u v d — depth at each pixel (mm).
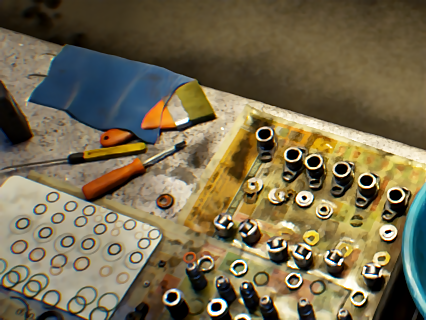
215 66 2837
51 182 1579
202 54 2862
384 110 2746
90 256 1498
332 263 1459
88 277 1478
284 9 2962
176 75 1696
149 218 1540
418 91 2784
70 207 1547
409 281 1279
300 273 1484
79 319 1444
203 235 1522
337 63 2843
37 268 1488
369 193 1543
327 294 1464
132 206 1554
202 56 2858
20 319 1446
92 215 1539
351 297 1451
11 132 1594
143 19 2939
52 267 1488
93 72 1684
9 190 1566
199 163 1600
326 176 1583
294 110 2746
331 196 1561
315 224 1532
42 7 2964
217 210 1547
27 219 1533
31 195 1560
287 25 2926
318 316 1444
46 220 1534
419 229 1344
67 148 1617
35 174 1588
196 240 1517
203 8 2964
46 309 1454
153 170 1592
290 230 1524
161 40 2893
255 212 1544
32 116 1654
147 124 1626
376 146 1618
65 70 1693
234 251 1505
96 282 1473
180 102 1648
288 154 1578
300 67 2835
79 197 1562
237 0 2983
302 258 1464
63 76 1688
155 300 1460
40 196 1559
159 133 1634
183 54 2862
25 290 1467
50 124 1645
